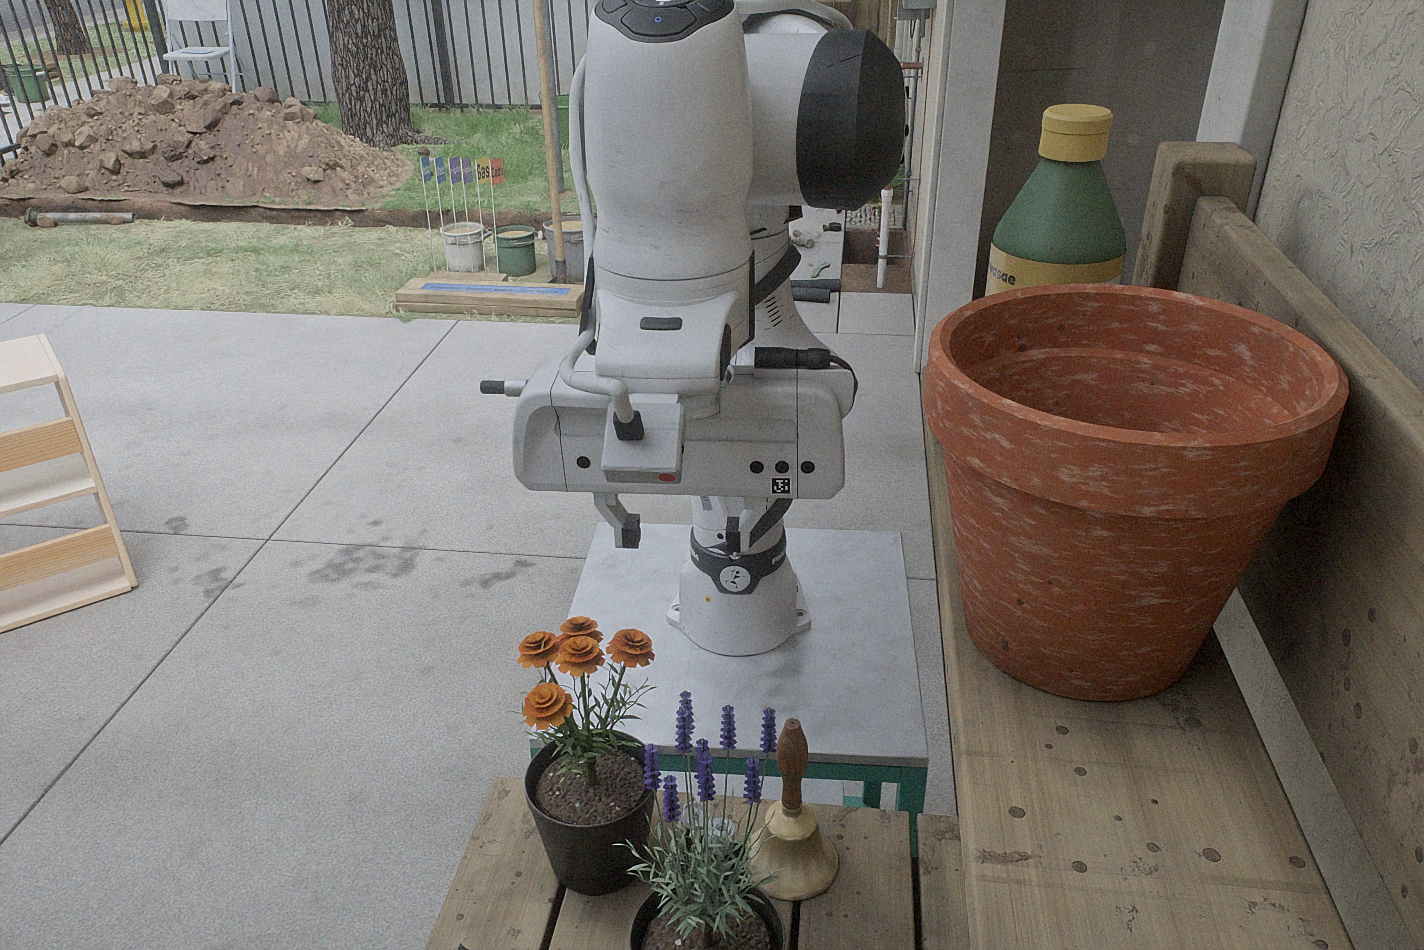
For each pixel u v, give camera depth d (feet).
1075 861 1.298
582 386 1.624
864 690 4.272
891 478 10.547
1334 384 1.336
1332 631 1.413
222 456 11.148
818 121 1.960
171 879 6.578
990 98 10.964
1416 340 1.663
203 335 13.941
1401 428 1.268
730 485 2.143
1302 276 1.679
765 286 3.726
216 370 12.997
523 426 2.096
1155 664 1.484
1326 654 1.427
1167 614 1.412
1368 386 1.355
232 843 6.804
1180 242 2.117
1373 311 1.802
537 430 2.110
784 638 4.537
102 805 7.098
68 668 8.292
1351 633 1.362
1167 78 12.682
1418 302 1.664
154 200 19.529
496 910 2.975
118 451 11.275
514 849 3.154
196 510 10.242
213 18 24.082
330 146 20.189
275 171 19.818
